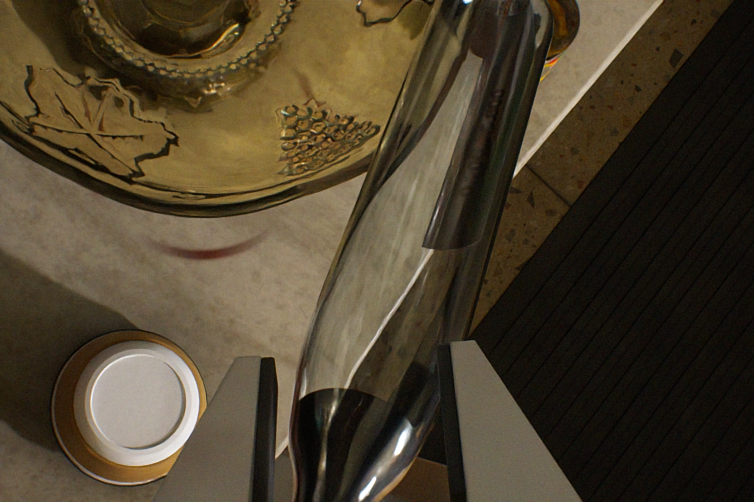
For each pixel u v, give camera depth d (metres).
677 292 1.677
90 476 0.640
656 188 1.677
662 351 1.669
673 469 1.661
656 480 1.658
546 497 0.189
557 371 1.642
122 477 0.601
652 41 1.692
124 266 0.664
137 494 0.659
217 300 0.672
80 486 0.654
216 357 0.670
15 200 0.656
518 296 1.638
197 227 0.672
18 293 0.654
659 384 1.666
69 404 0.567
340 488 0.210
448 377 0.216
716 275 1.688
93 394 0.554
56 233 0.659
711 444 1.674
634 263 1.668
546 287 1.643
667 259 1.677
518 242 1.644
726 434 1.676
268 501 0.199
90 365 0.561
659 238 1.677
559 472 0.193
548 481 0.192
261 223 0.678
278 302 0.678
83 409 0.553
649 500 1.653
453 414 0.209
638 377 1.661
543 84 0.710
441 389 0.214
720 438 1.677
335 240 0.685
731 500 1.675
